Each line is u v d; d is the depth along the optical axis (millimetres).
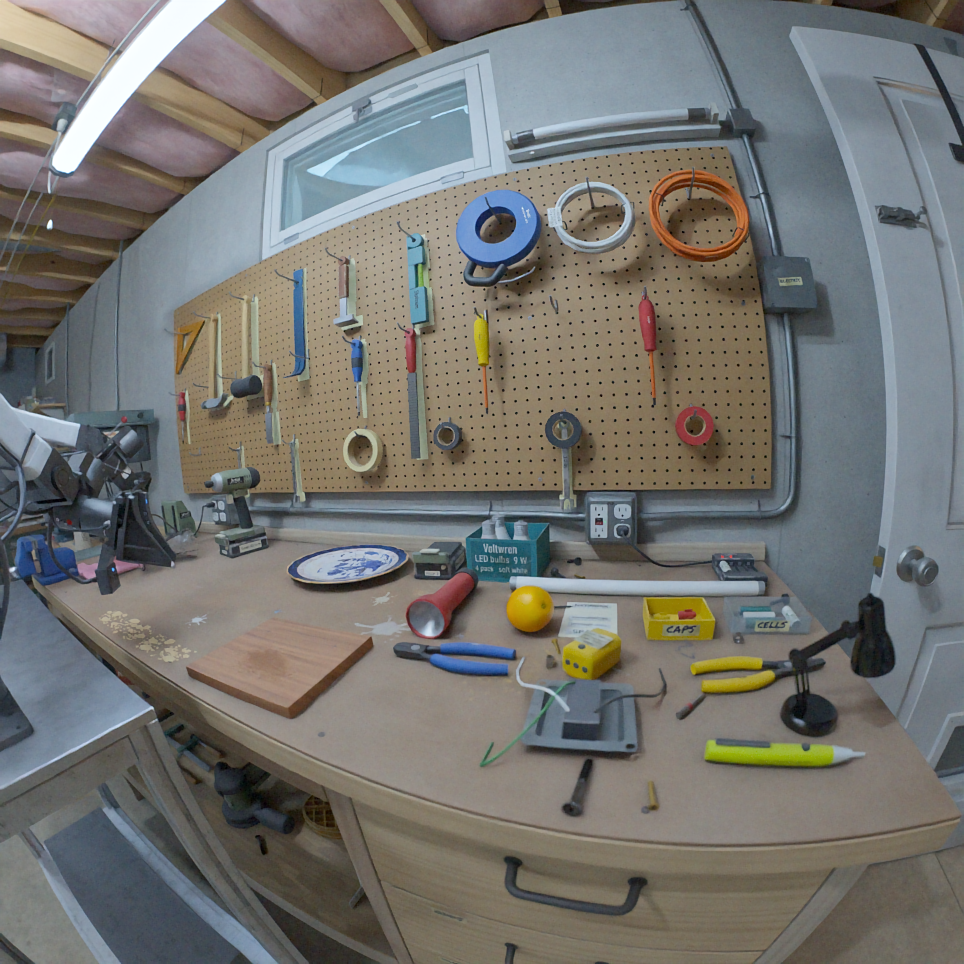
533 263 765
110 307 1555
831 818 162
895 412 444
